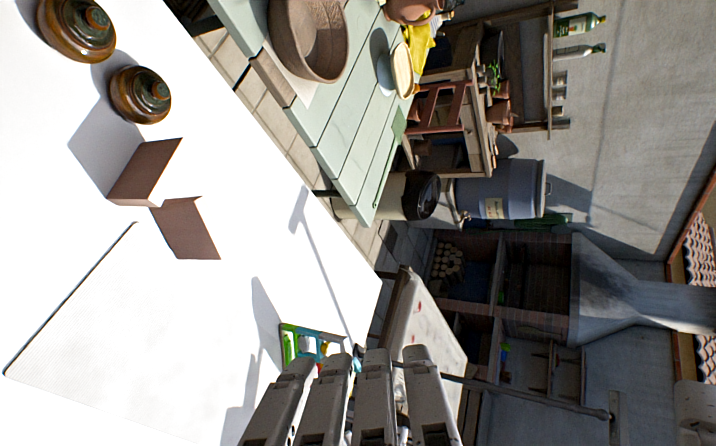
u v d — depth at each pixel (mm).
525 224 3777
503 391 988
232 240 739
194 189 657
